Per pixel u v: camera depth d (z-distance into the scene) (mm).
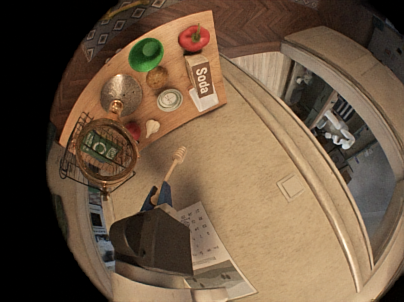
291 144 430
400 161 416
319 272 251
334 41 735
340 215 326
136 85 224
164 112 391
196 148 471
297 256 298
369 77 559
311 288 219
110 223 300
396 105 410
